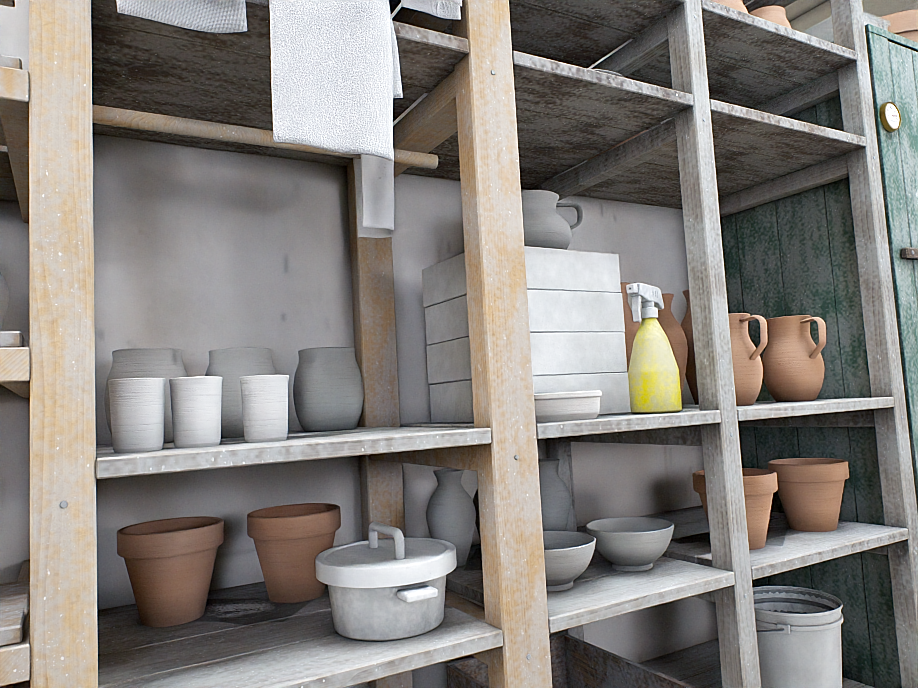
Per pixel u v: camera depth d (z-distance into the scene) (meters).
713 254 1.253
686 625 1.843
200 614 1.100
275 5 0.861
